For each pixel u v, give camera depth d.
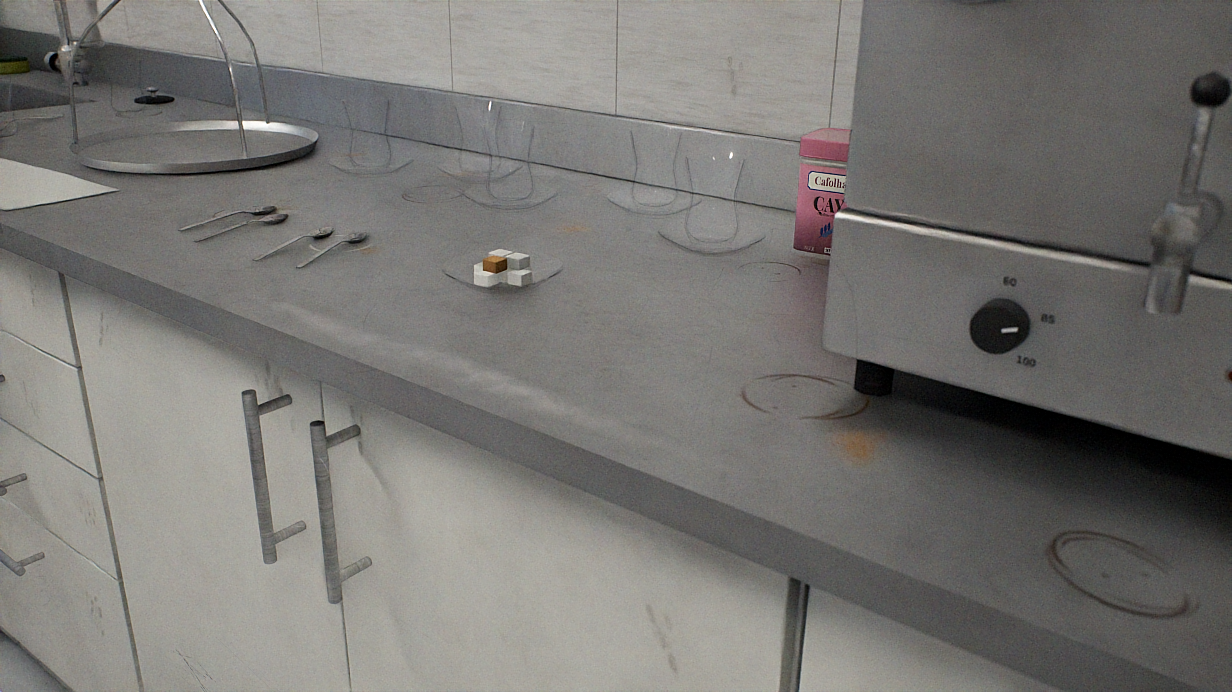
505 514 0.757
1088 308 0.586
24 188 1.225
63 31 1.985
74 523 1.307
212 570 1.094
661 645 0.693
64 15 1.977
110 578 1.284
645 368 0.748
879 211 0.649
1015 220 0.597
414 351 0.771
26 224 1.081
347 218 1.126
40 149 1.446
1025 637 0.480
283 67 1.709
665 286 0.925
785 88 1.151
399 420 0.806
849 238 0.666
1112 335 0.582
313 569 0.958
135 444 1.124
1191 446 0.573
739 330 0.824
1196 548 0.537
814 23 1.108
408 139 1.560
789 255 1.023
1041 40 0.561
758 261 1.002
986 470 0.612
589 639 0.738
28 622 1.543
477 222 1.120
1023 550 0.532
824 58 1.112
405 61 1.522
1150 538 0.545
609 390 0.711
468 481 0.773
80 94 1.928
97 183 1.260
